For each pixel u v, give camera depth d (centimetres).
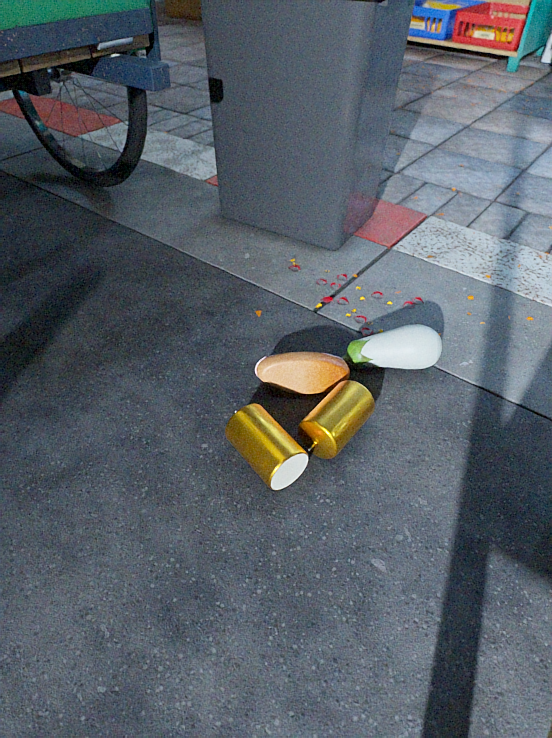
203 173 149.3
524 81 239.6
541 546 63.7
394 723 49.6
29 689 51.3
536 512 67.3
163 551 62.7
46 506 67.1
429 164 158.2
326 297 103.1
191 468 72.0
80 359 88.6
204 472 71.5
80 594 58.6
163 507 67.3
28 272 109.0
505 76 246.2
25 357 88.8
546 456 74.2
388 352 83.7
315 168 105.8
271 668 53.2
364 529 65.3
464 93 221.1
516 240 122.9
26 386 83.5
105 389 83.3
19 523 65.2
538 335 95.2
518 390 84.3
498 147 171.2
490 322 97.9
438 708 50.6
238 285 106.1
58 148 143.8
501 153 167.0
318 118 98.7
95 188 141.0
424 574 60.9
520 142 175.4
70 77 124.2
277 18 91.0
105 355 89.4
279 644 54.9
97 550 62.6
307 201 111.8
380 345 84.0
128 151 123.6
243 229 124.1
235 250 116.6
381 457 73.8
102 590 59.0
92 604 57.8
